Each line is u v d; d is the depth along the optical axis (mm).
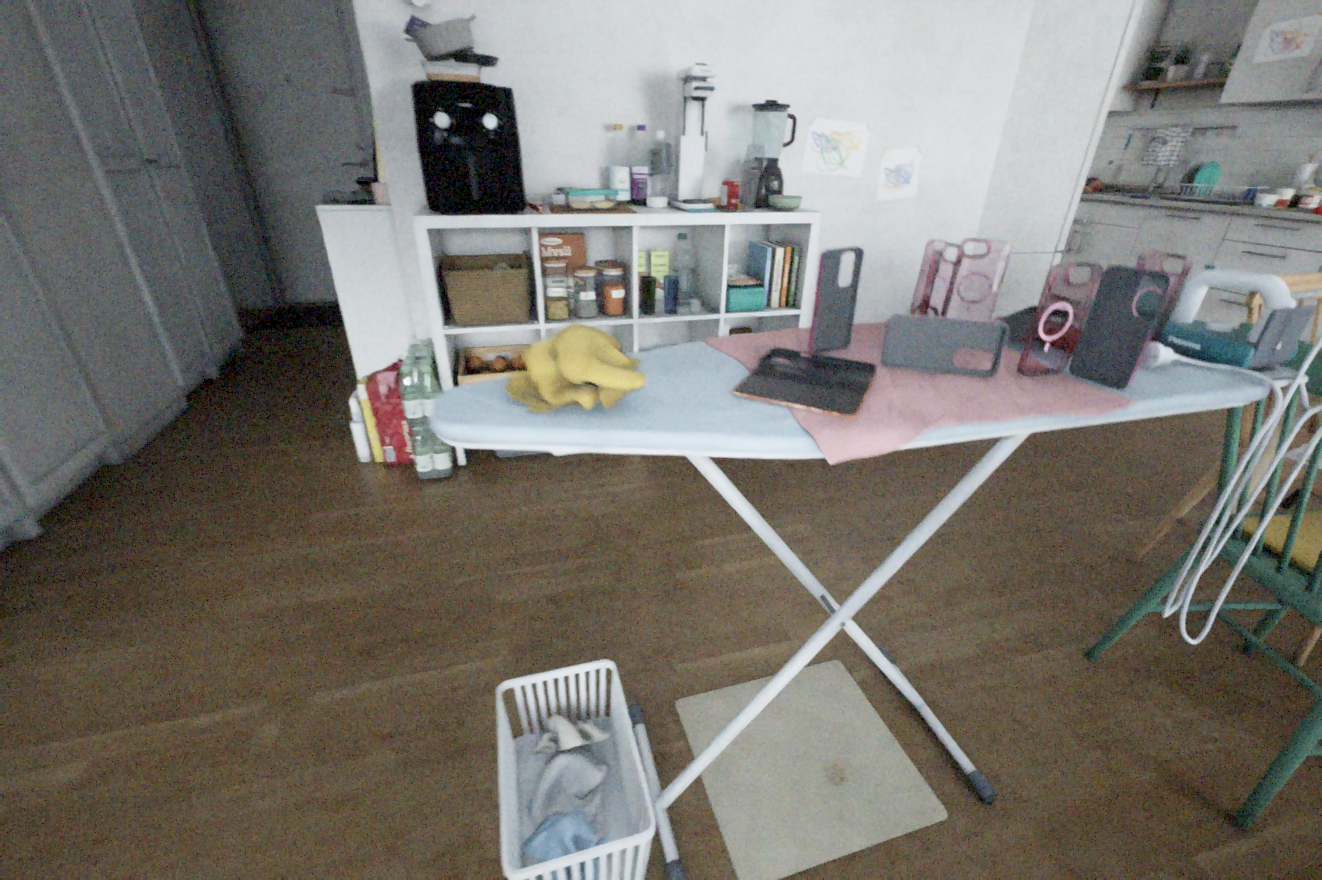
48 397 1929
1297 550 1113
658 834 1079
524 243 2325
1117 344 760
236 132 3879
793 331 969
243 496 2064
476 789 1147
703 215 2078
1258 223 3217
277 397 2852
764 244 2371
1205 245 3470
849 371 785
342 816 1097
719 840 1072
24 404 1833
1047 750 1245
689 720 1288
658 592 1662
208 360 2943
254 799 1122
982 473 919
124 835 1060
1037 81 2649
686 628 1540
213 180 3902
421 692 1346
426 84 1695
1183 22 3945
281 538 1852
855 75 2376
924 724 1296
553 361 677
